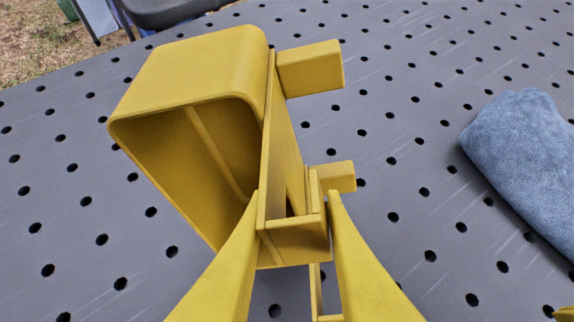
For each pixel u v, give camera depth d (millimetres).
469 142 346
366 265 78
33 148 349
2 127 363
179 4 517
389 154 363
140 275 279
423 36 492
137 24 519
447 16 530
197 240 299
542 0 572
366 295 69
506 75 449
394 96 415
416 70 446
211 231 209
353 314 66
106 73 419
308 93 173
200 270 283
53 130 364
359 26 500
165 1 514
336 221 98
